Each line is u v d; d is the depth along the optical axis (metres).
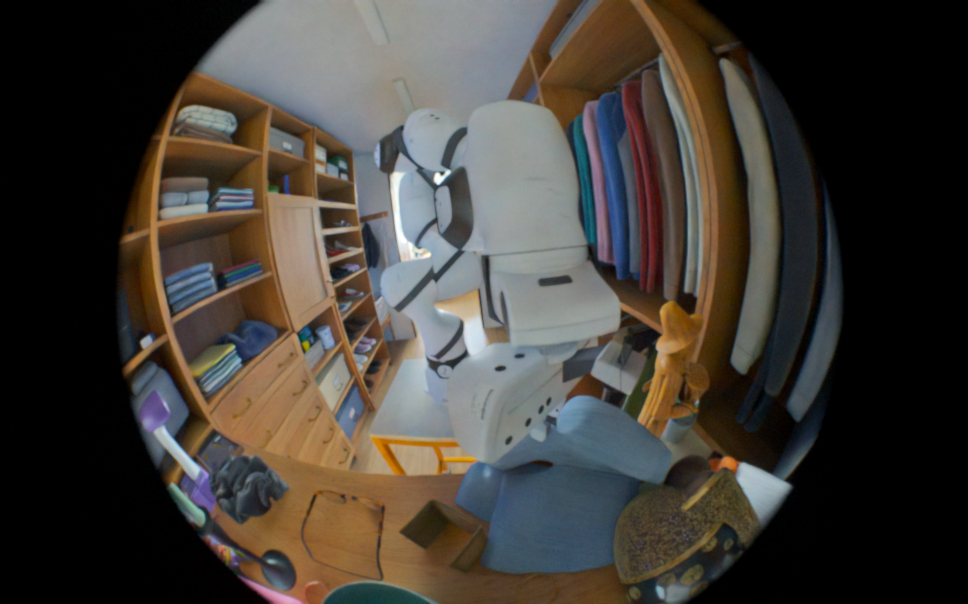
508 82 1.183
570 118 0.806
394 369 2.274
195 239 0.433
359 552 0.166
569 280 0.132
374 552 0.174
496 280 0.159
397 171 0.495
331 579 0.094
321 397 1.022
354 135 1.616
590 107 0.583
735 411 0.331
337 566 0.125
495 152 0.141
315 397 0.967
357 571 0.129
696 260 0.361
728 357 0.359
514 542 0.189
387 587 0.089
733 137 0.181
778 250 0.138
